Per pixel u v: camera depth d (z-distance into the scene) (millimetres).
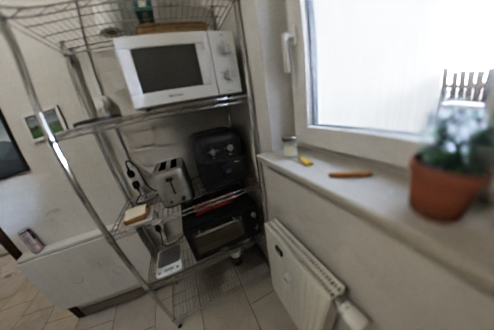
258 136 766
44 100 639
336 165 467
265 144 725
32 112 619
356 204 299
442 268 223
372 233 351
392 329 339
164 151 962
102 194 883
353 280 445
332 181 388
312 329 599
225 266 1360
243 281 1211
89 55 666
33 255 733
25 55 542
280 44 551
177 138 971
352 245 418
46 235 799
